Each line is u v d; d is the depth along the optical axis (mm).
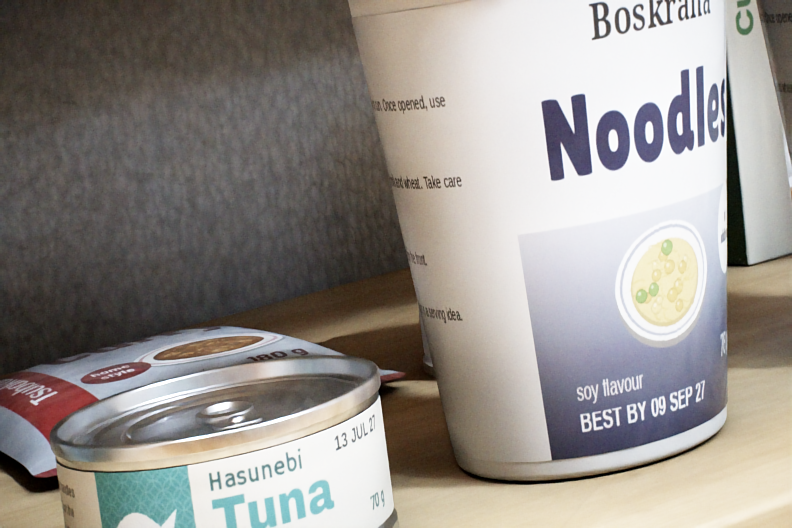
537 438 507
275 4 870
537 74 486
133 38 841
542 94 487
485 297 504
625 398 503
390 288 840
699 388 513
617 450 505
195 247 857
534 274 497
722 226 520
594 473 507
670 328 505
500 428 512
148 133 846
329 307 822
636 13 487
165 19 847
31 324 825
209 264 860
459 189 500
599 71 487
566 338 499
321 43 881
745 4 739
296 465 459
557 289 497
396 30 500
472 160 496
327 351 662
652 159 495
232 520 455
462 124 495
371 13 507
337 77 885
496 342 506
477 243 501
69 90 829
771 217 748
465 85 491
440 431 583
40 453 614
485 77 489
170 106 850
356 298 831
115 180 840
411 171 511
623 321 499
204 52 856
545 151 490
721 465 498
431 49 494
